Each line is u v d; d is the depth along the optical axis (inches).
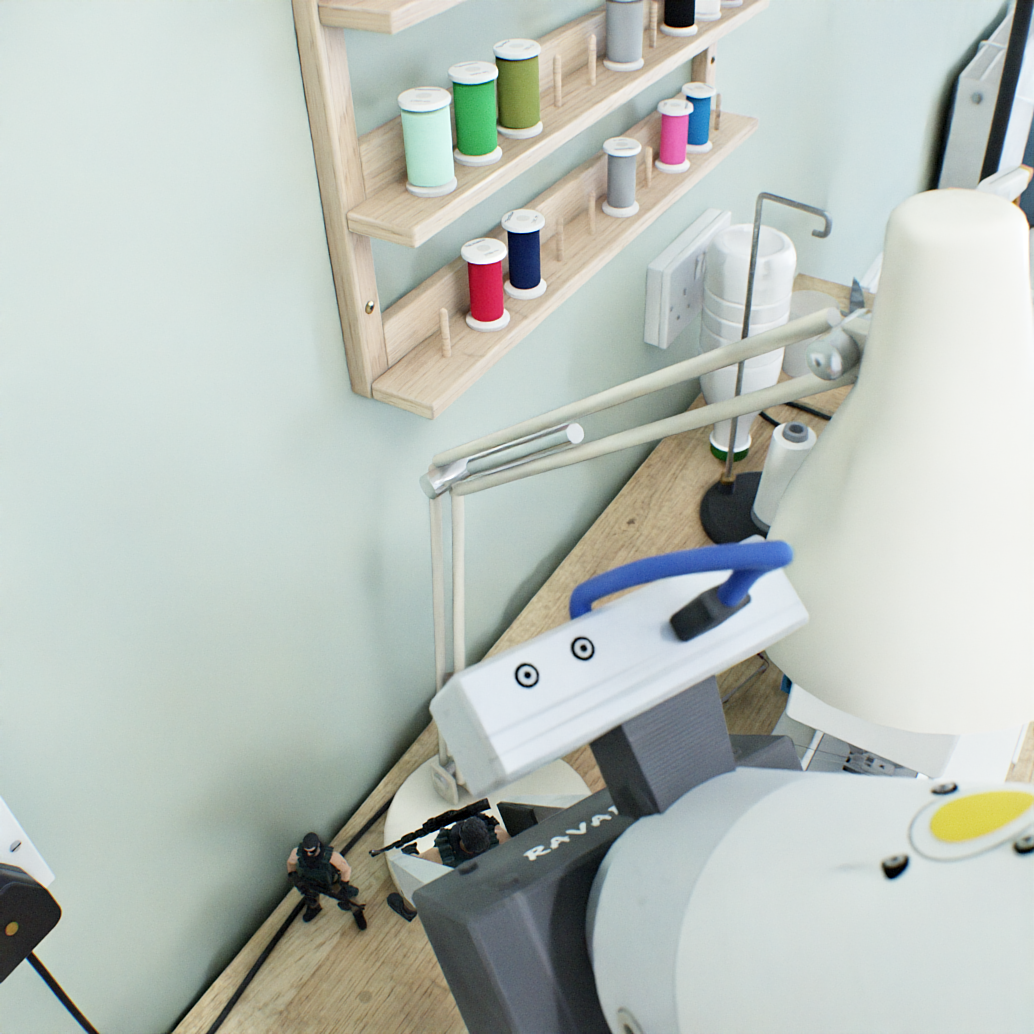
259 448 23.08
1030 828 5.96
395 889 29.25
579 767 32.12
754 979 7.00
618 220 30.58
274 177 20.54
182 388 20.39
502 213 28.48
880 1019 5.88
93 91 16.19
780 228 51.42
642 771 9.16
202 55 17.84
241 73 18.78
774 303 36.89
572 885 10.12
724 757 9.56
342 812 32.23
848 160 58.79
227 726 25.49
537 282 27.35
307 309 22.86
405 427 27.98
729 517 39.45
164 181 18.17
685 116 31.94
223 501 22.62
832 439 12.19
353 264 22.70
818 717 24.62
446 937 10.50
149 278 18.68
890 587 11.40
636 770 9.24
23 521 18.03
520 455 18.72
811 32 45.82
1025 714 11.52
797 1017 6.53
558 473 37.80
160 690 22.84
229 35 18.19
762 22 40.24
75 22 15.40
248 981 27.12
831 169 56.19
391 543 29.39
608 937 8.84
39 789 20.47
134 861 23.95
